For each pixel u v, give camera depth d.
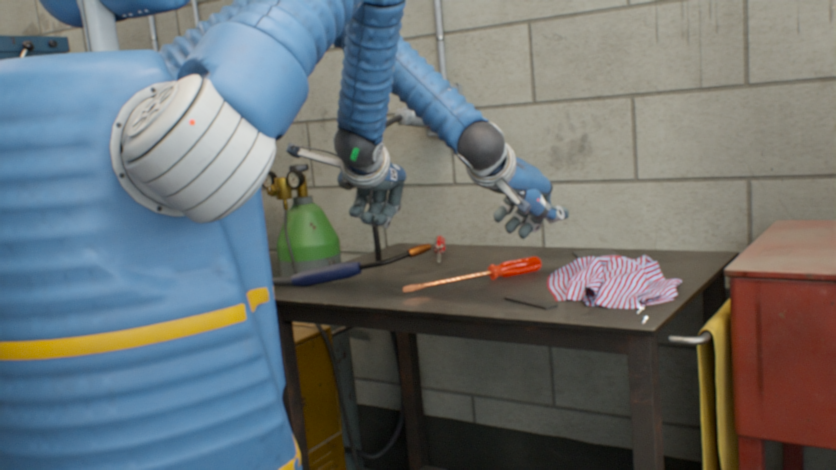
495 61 2.061
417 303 1.569
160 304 0.879
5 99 0.839
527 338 1.450
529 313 1.428
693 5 1.778
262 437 0.974
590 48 1.920
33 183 0.838
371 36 1.188
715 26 1.761
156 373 0.883
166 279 0.892
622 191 1.943
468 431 2.325
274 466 1.002
